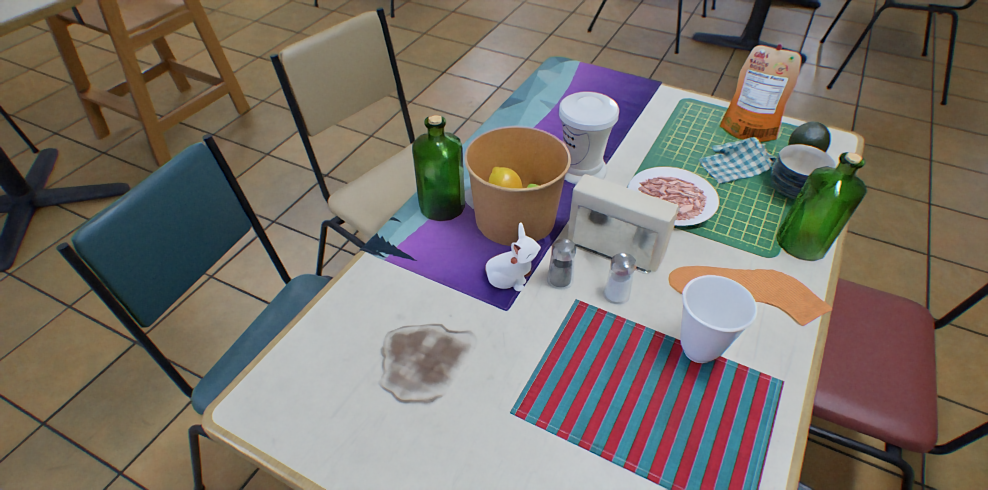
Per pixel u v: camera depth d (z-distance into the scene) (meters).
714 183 1.179
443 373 0.879
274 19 3.372
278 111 2.722
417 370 0.882
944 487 1.523
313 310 0.961
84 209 2.258
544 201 0.988
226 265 2.058
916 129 2.623
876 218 2.224
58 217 2.227
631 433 0.809
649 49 3.129
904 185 2.356
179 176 1.128
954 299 1.953
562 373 0.875
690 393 0.852
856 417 1.166
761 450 0.792
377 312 0.958
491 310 0.961
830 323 1.327
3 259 2.040
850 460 1.572
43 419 1.655
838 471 1.551
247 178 2.387
